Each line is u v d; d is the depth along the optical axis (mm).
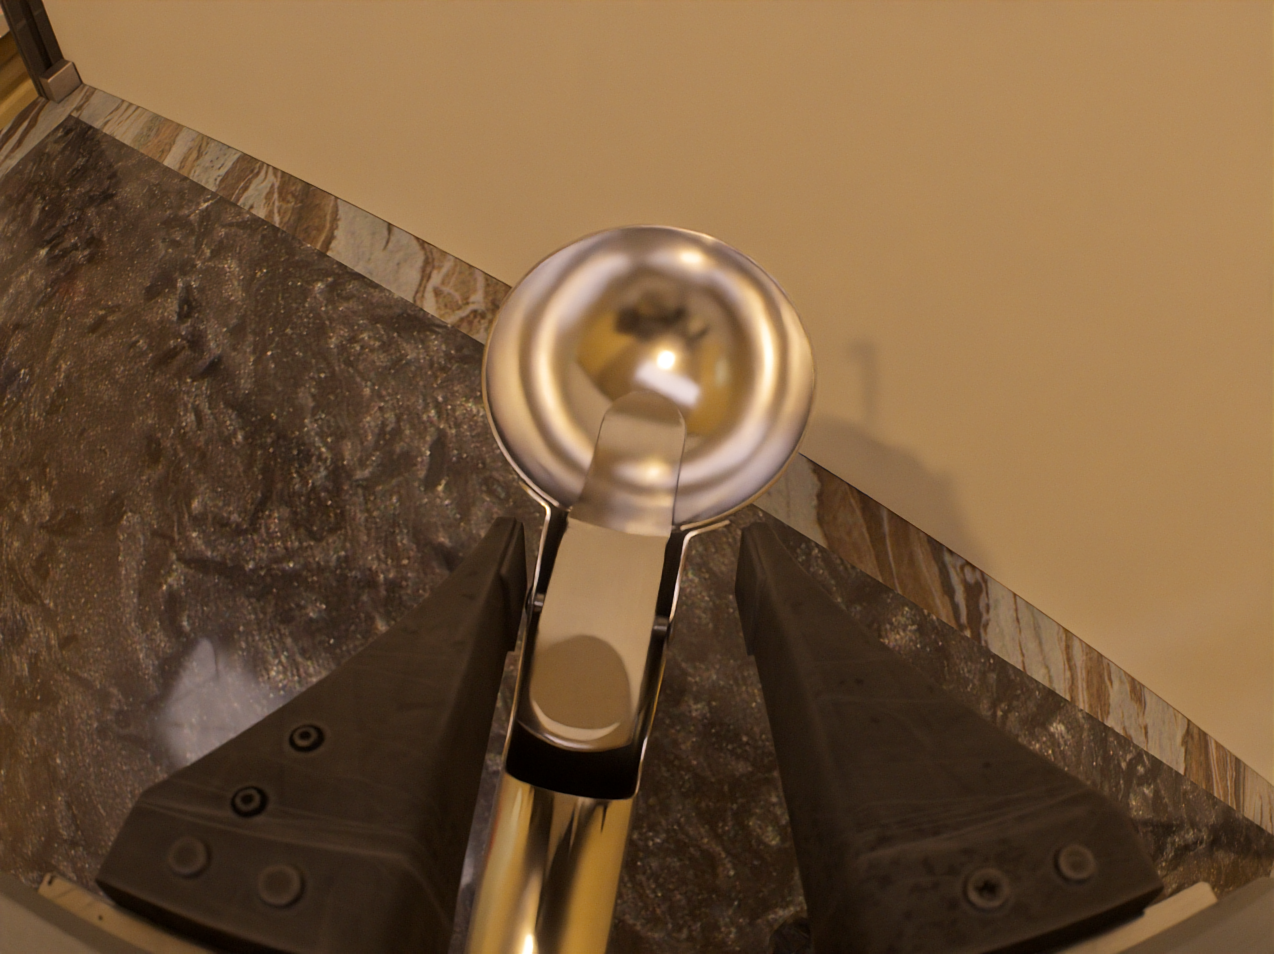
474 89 244
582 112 231
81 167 353
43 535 251
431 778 56
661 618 106
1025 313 200
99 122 377
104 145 365
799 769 68
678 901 250
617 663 92
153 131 378
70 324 301
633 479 130
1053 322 195
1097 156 138
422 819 52
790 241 237
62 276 313
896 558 335
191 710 241
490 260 349
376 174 330
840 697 67
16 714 210
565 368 135
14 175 340
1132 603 281
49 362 288
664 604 117
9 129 364
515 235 319
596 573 100
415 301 347
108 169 355
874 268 225
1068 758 303
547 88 227
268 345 321
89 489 268
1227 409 167
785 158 206
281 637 265
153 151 369
